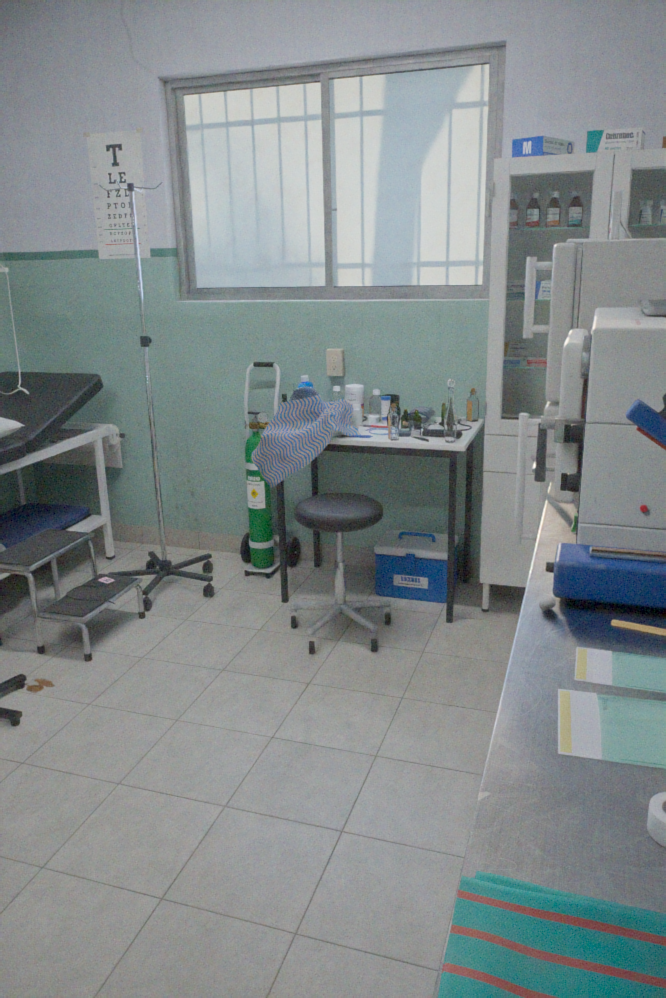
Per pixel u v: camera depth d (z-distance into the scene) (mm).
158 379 3825
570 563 1170
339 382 3535
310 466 3699
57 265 3823
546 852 694
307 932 1718
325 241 3438
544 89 2950
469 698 2614
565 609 1168
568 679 975
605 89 2887
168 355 3770
